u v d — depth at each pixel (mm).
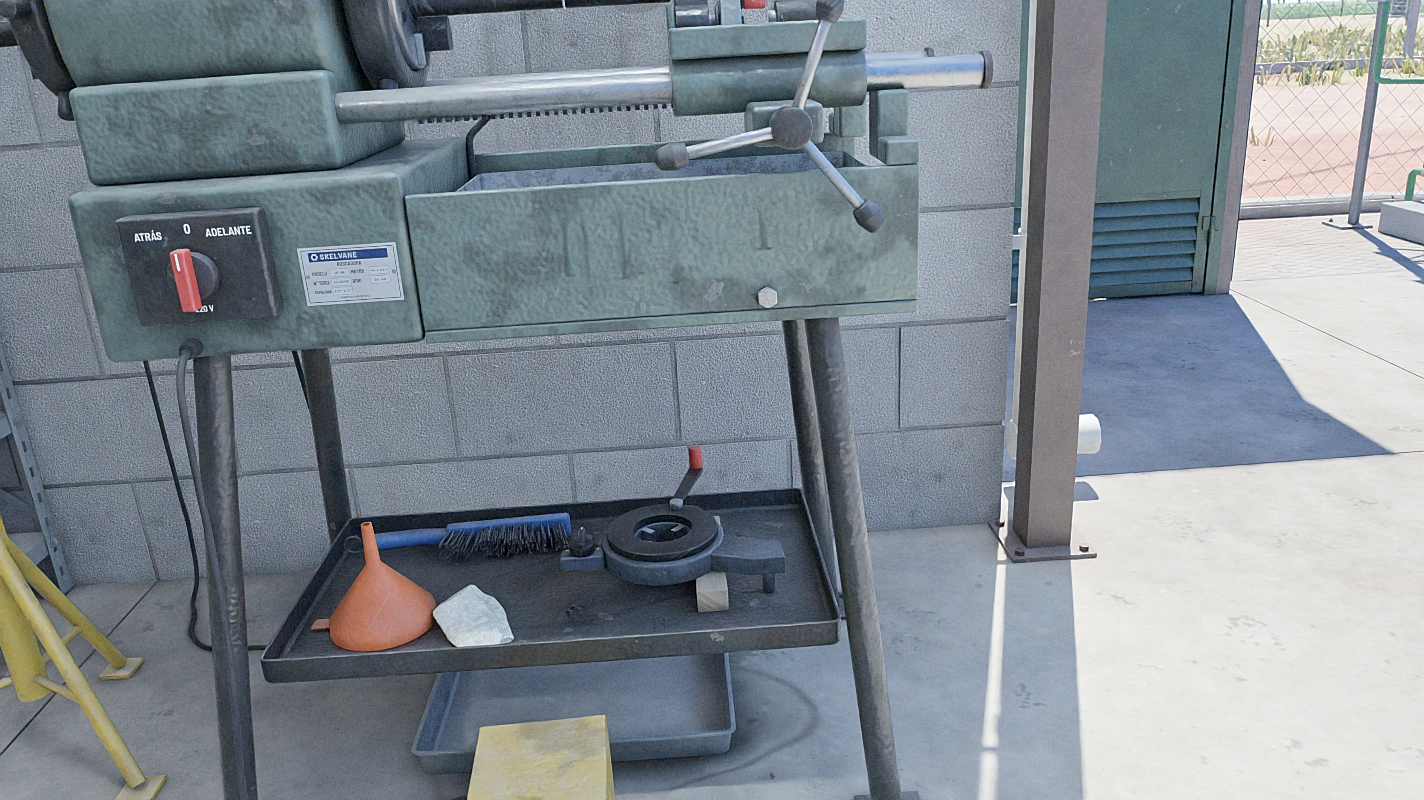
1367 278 3480
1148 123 3191
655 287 1063
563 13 1615
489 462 1864
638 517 1398
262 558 1908
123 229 995
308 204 1019
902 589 1742
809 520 1457
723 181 1029
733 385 1835
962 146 1711
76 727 1495
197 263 993
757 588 1347
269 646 1221
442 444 1847
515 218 1033
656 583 1302
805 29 1022
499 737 1184
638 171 1364
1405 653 1485
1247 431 2294
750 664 1561
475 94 1043
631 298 1065
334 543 1470
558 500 1895
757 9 1625
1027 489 1809
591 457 1869
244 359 1778
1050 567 1782
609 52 1637
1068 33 1541
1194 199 3300
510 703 1499
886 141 1027
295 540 1898
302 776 1370
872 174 1034
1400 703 1380
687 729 1421
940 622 1640
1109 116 3179
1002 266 1783
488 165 1373
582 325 1073
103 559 1894
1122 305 3323
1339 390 2501
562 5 1137
